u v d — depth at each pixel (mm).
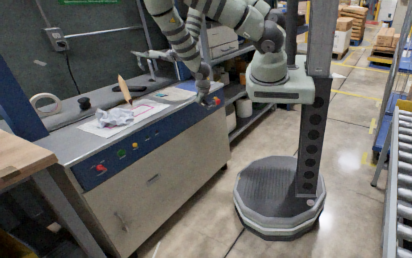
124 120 1132
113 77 1659
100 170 1011
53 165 929
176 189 1489
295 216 1363
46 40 1286
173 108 1318
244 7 756
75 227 925
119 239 1193
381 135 2283
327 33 986
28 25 1213
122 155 1089
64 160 912
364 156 2310
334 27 973
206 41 1603
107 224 1112
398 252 708
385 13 12285
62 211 869
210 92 1561
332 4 928
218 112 1696
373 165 2200
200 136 1577
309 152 1307
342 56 5515
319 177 1650
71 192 1010
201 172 1685
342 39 5167
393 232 760
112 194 1098
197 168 1632
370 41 7374
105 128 1105
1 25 1130
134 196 1212
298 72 1105
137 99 1391
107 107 1289
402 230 783
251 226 1461
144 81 1632
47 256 1161
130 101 1262
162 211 1423
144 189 1260
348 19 5350
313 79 1076
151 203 1328
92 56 1510
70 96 1454
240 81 2360
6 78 882
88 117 1191
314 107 1156
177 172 1460
